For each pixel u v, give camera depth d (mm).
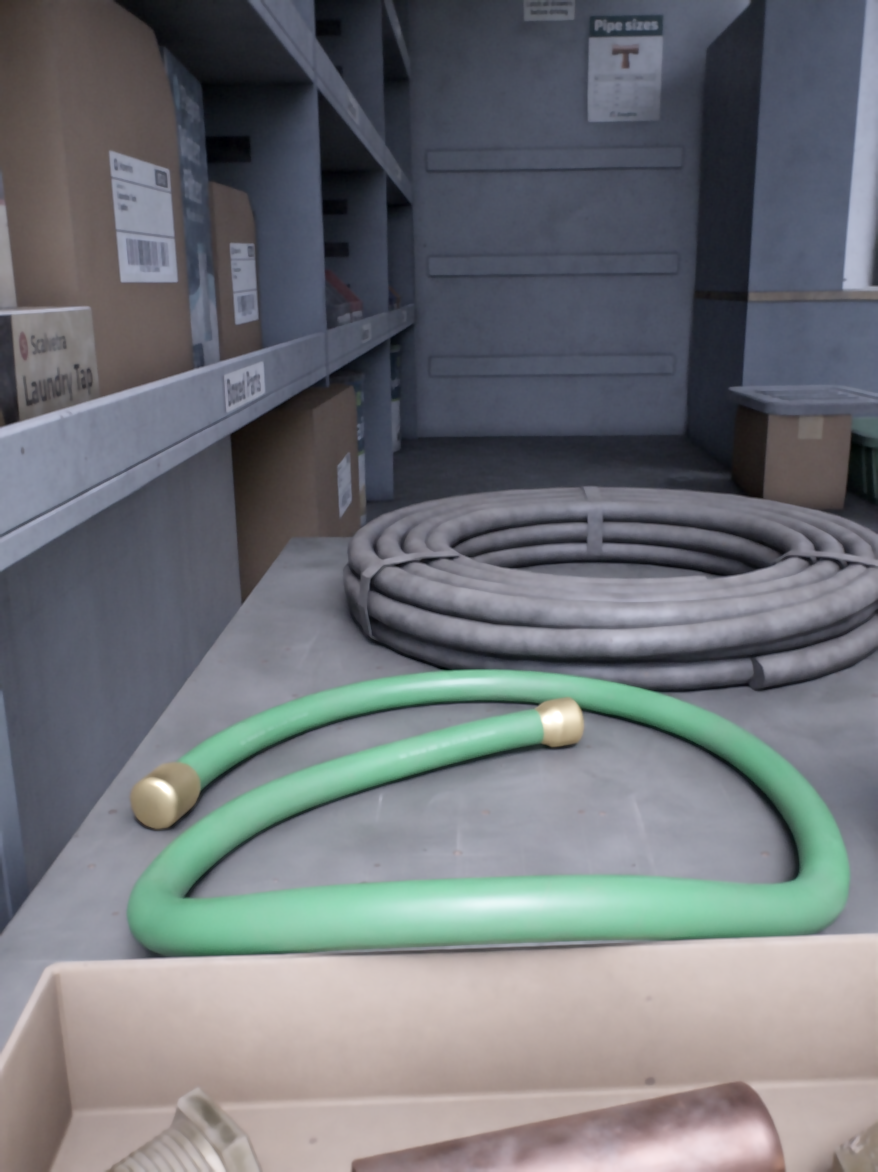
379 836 458
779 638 608
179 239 877
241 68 1180
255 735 529
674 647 593
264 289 1336
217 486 1368
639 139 3175
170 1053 298
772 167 2507
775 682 613
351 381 2036
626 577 855
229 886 421
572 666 612
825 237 2546
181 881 389
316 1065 301
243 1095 302
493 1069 303
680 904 295
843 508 2280
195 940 308
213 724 577
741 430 2511
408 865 435
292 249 1323
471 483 2621
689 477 2650
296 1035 298
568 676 591
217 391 790
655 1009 300
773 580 645
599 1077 306
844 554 691
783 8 2417
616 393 3377
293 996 294
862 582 645
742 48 2630
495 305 3315
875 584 651
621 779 507
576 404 3390
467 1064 303
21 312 546
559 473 2744
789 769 475
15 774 769
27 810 789
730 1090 268
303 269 1329
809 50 2438
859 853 439
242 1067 300
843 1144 265
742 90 2631
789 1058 307
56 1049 288
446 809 481
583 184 3213
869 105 3132
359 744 550
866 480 2327
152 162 811
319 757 535
